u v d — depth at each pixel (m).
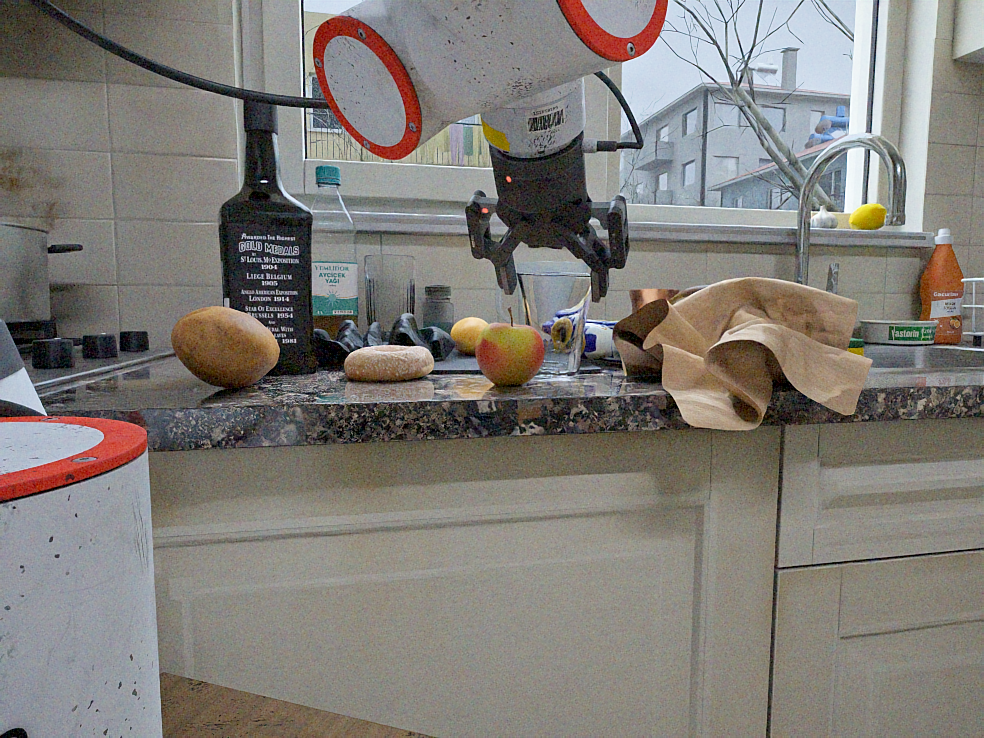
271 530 0.487
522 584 0.537
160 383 0.560
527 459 0.526
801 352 0.506
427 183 1.100
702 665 0.584
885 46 1.297
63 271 0.950
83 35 0.296
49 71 0.922
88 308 0.962
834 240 1.198
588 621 0.554
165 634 0.482
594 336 0.721
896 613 0.626
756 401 0.505
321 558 0.502
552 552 0.543
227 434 0.435
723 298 0.625
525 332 0.536
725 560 0.577
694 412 0.468
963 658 0.652
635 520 0.562
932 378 0.623
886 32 1.294
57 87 0.925
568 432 0.489
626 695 0.569
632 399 0.498
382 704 0.521
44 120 0.926
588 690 0.561
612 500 0.547
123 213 0.960
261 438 0.440
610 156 1.190
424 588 0.519
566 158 0.473
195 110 0.968
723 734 0.595
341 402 0.453
